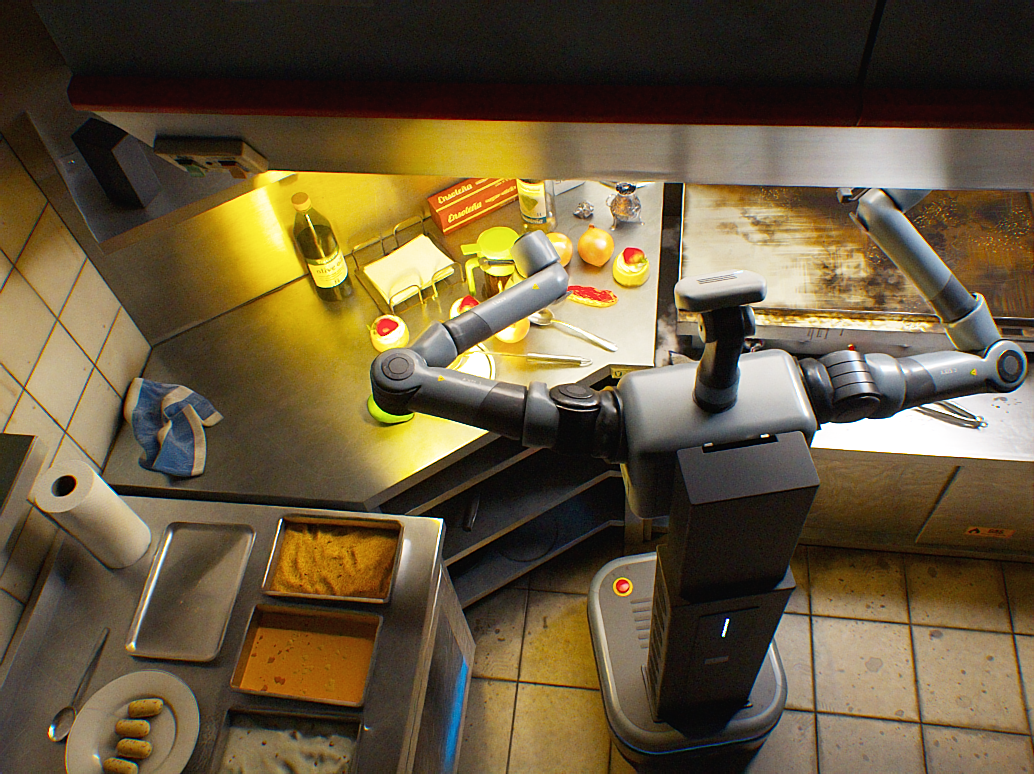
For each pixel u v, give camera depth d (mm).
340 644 1671
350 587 1716
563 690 2493
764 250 2284
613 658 2277
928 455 2139
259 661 1667
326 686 1633
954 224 2281
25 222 1650
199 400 1987
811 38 939
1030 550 2526
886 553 2628
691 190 2410
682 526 1433
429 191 2170
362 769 1563
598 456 1538
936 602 2543
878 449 2155
